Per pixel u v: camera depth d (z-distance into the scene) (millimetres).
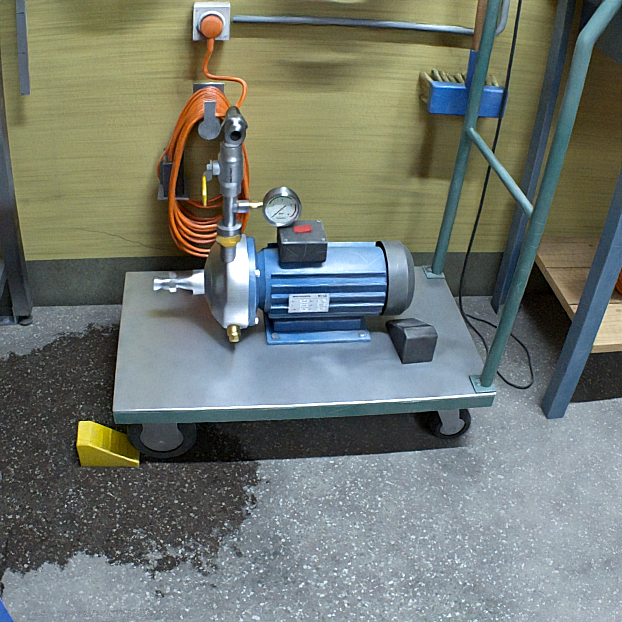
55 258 1524
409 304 1316
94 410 1361
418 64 1371
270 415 1201
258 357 1281
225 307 1231
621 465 1342
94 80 1293
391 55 1353
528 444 1380
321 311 1283
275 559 1136
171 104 1352
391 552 1163
